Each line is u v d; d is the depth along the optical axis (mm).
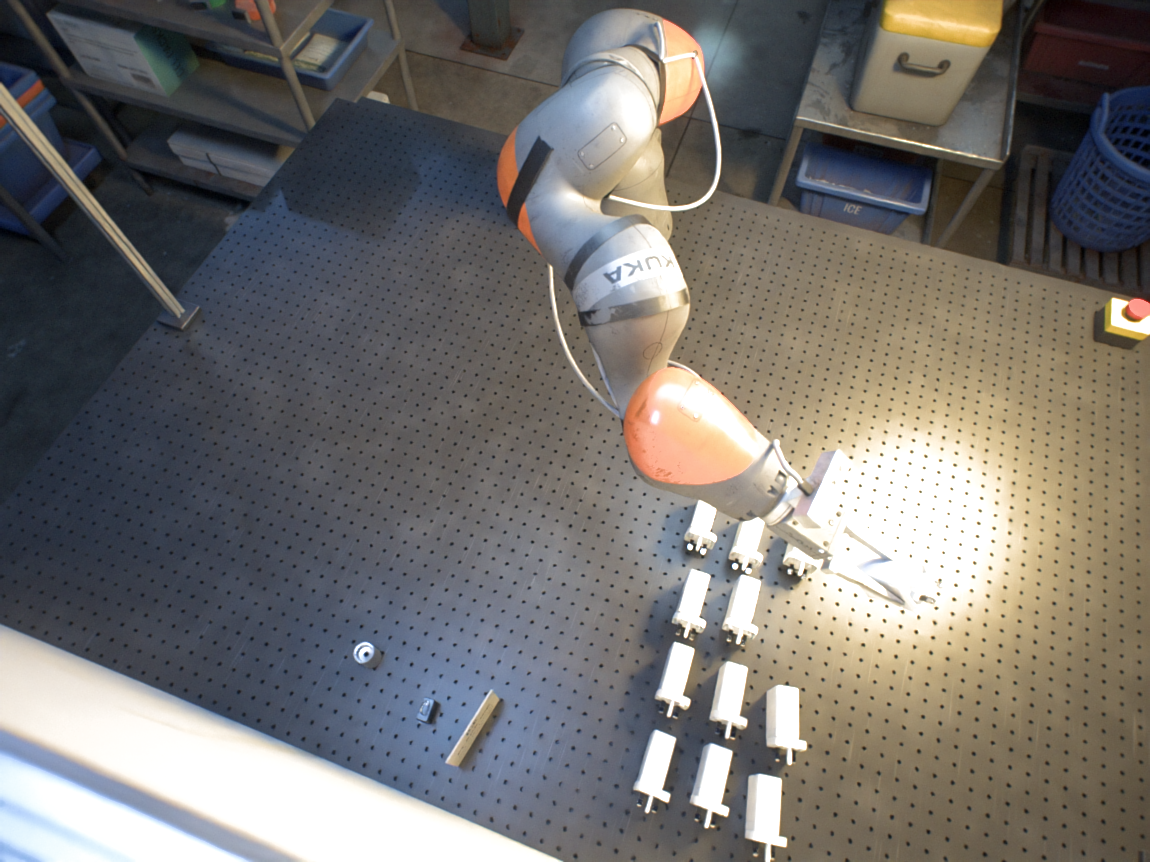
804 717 1062
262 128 2227
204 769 511
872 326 1407
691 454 773
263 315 1404
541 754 1034
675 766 1029
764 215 1546
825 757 1037
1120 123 2414
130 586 1146
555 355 1367
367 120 1676
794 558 1138
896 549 1188
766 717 1056
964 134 2099
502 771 1023
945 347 1385
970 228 2734
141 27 2132
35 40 2213
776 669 1094
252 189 2543
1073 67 2714
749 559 1130
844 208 2485
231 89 2311
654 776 962
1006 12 2320
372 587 1148
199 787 437
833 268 1477
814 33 3300
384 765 1026
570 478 1244
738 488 793
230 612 1127
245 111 2262
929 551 1187
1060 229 2504
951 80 1973
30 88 2379
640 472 858
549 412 1306
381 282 1447
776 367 1359
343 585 1149
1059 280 1471
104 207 2735
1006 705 1074
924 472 1257
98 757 406
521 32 3264
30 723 427
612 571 1165
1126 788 1024
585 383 980
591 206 895
